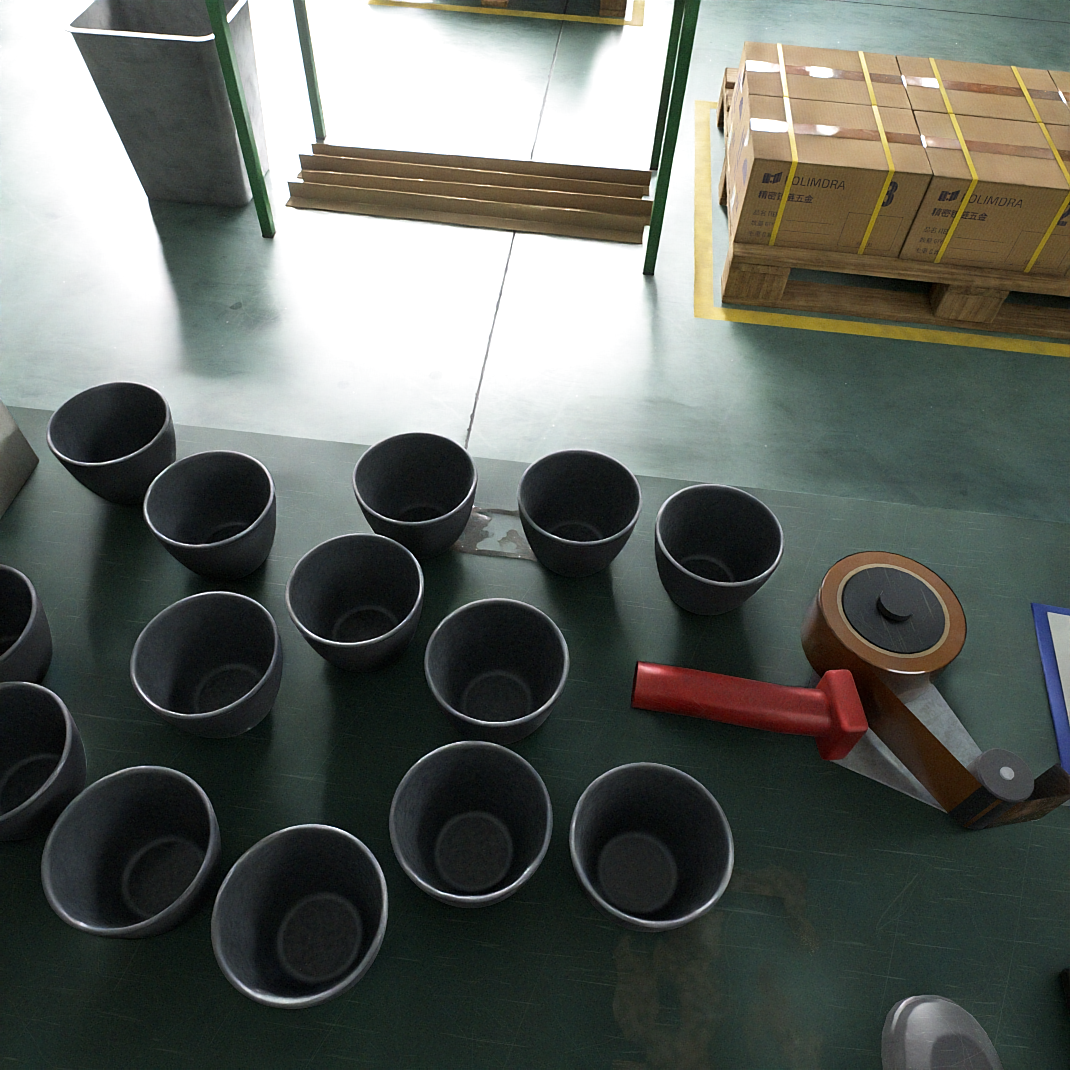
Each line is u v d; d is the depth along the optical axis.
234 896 0.453
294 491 0.695
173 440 0.660
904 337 2.107
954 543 0.683
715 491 0.623
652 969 0.489
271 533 0.618
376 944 0.429
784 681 0.604
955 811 0.537
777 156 1.910
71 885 0.462
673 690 0.551
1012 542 0.685
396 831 0.467
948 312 2.105
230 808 0.538
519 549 0.666
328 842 0.472
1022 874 0.527
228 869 0.515
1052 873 0.528
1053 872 0.529
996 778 0.506
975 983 0.489
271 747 0.563
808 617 0.605
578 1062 0.460
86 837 0.481
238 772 0.552
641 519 0.688
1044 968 0.495
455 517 0.603
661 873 0.515
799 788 0.557
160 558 0.651
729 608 0.606
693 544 0.654
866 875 0.525
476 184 2.448
